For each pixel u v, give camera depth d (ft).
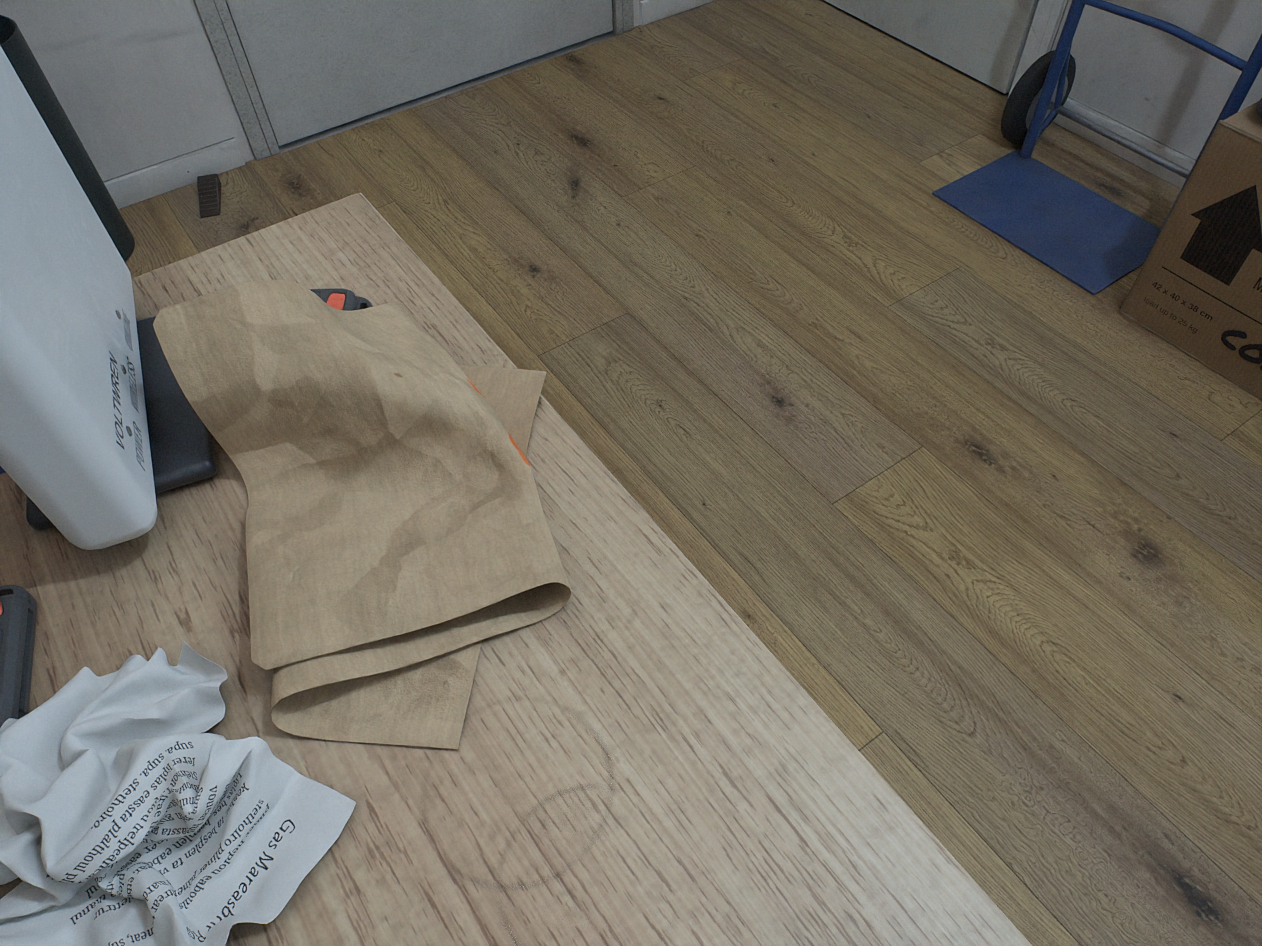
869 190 6.265
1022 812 3.581
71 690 1.098
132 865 0.981
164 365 1.455
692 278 5.702
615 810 1.033
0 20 5.042
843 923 0.954
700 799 1.039
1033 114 6.200
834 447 4.797
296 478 1.328
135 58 5.794
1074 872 3.436
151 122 6.093
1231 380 5.034
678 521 4.512
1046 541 4.393
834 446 4.802
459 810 1.036
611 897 0.974
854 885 0.977
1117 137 5.995
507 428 1.397
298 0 6.142
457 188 6.377
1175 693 3.884
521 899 0.975
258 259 1.687
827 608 4.182
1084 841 3.507
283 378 1.269
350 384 1.283
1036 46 6.589
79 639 1.186
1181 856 3.464
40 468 1.073
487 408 1.350
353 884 0.988
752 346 5.299
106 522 1.173
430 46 6.902
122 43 5.698
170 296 1.625
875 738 3.785
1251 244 4.602
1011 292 5.558
